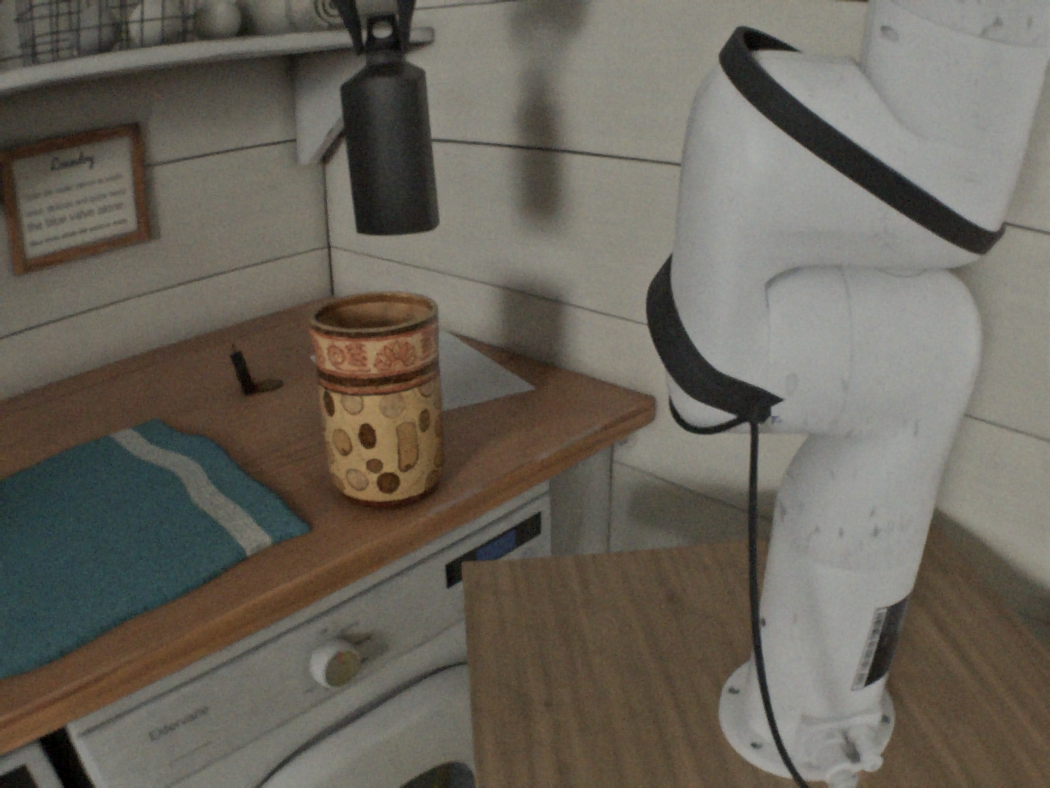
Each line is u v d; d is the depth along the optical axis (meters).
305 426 0.977
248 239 1.331
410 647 0.865
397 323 0.839
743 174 0.316
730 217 0.326
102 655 0.580
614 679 0.577
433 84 1.160
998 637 0.583
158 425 0.964
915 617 0.619
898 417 0.395
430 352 0.770
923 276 0.392
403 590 0.835
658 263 0.989
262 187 1.323
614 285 1.045
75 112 1.038
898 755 0.484
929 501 0.420
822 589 0.441
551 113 1.031
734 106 0.314
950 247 0.329
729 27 0.827
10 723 0.504
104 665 0.570
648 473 1.099
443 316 1.293
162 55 0.842
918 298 0.383
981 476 0.776
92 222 1.106
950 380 0.382
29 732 0.517
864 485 0.413
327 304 0.802
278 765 0.775
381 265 1.366
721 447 1.004
